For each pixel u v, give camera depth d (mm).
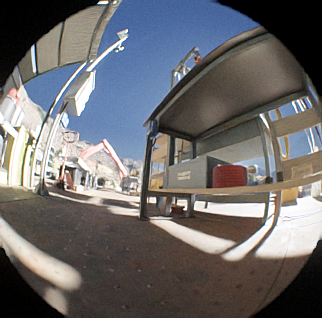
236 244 373
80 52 934
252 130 729
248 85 402
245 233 479
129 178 5332
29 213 259
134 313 55
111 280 164
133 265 267
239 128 862
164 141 2653
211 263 269
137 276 210
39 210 388
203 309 57
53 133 849
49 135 839
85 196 1794
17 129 394
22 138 526
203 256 331
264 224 502
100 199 1842
